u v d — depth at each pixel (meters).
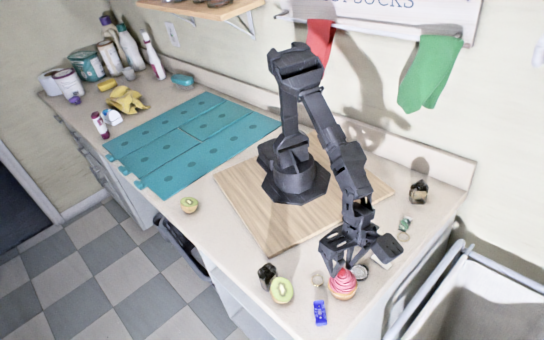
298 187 1.020
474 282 1.011
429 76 0.798
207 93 1.710
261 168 1.173
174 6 1.287
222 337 1.704
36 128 2.199
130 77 2.006
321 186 1.046
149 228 2.370
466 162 0.921
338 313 0.760
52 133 2.273
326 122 0.705
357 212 0.672
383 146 1.109
